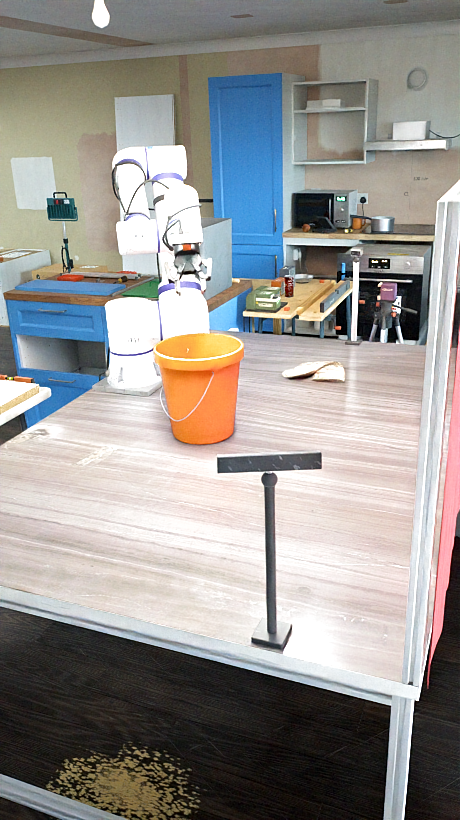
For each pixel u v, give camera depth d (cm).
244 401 234.2
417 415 218.3
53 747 211.6
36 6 392.9
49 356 423.0
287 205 562.5
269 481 113.1
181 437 204.4
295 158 562.2
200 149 622.7
